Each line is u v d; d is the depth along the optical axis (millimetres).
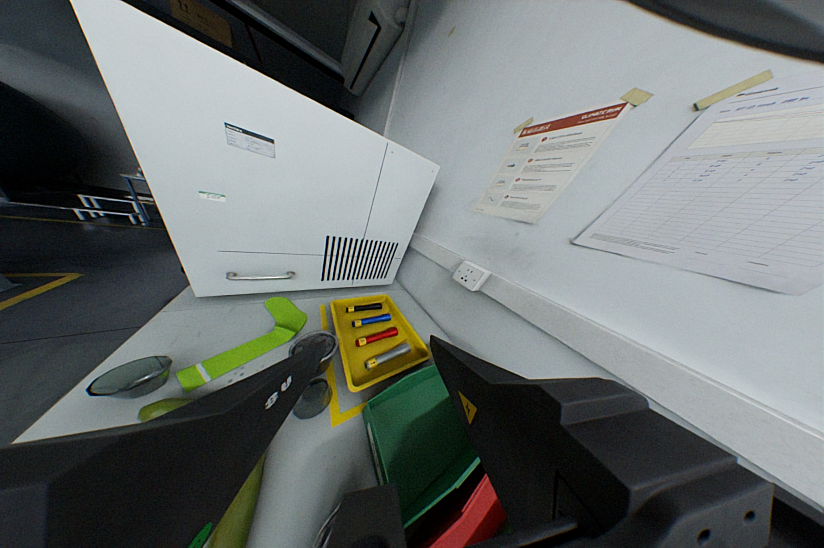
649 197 257
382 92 1240
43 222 1580
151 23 217
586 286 311
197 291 433
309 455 248
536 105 391
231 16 1826
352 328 497
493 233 469
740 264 201
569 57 344
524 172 406
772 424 176
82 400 243
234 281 460
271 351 377
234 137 306
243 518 180
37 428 213
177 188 312
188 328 379
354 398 331
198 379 297
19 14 1773
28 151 1683
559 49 359
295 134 339
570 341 309
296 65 2343
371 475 245
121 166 2607
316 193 420
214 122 286
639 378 245
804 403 174
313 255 520
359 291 702
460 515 178
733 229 205
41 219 1615
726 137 211
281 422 62
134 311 999
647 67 264
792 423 169
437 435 306
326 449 258
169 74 243
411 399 353
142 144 267
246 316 448
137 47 222
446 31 667
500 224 453
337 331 438
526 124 405
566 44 349
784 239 183
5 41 1815
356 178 441
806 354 174
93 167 2504
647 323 255
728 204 208
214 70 257
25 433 208
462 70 588
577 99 332
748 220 199
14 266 1080
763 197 192
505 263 438
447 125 642
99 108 2260
